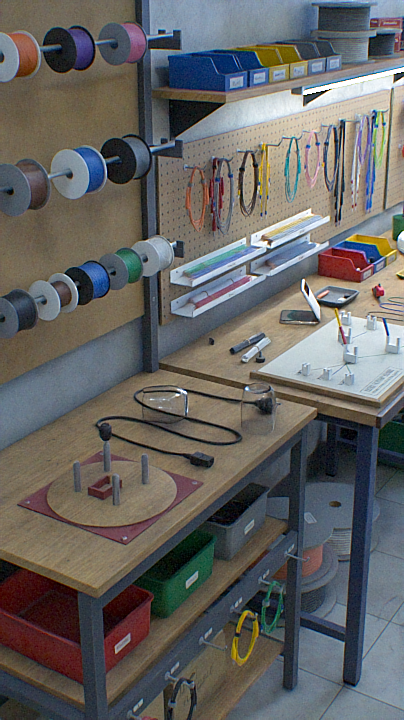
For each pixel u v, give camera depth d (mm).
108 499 1864
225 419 2232
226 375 2473
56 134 2020
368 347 2603
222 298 2638
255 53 2389
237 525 2238
